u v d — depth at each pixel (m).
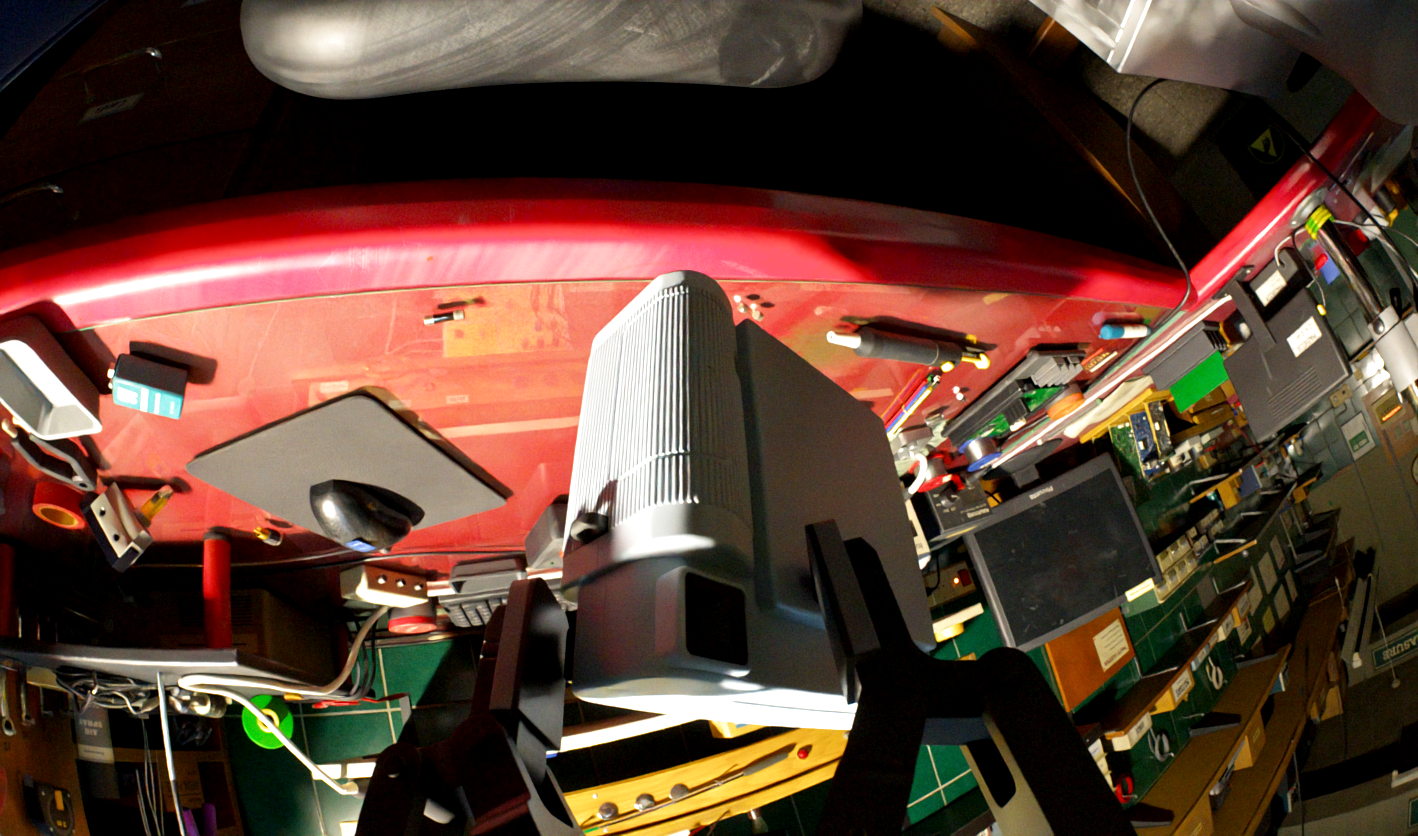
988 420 0.567
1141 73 0.366
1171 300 0.509
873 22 0.946
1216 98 1.239
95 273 0.149
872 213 0.324
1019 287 0.387
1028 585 0.877
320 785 0.785
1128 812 1.215
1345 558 2.306
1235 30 0.311
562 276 0.259
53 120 0.224
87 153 0.227
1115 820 0.054
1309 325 0.409
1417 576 1.790
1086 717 1.377
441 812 0.088
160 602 0.437
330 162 0.490
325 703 0.599
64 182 0.209
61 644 0.230
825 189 1.358
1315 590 2.312
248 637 0.468
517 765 0.085
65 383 0.156
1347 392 2.609
